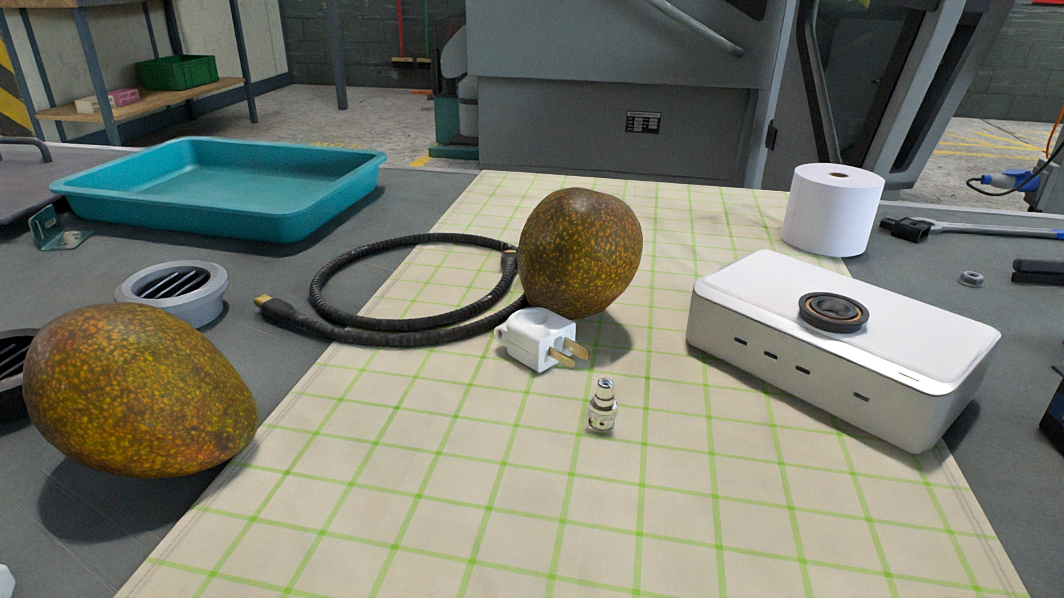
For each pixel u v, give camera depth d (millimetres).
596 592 236
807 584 239
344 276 470
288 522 264
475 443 308
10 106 2506
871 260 500
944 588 237
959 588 236
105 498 276
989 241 536
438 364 368
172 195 616
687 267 483
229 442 280
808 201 496
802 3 1593
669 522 265
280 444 307
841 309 334
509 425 320
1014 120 4929
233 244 521
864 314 322
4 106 2482
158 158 655
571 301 364
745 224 562
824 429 318
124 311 261
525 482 286
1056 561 248
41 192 576
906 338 315
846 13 2315
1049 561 248
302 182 652
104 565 246
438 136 3926
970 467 295
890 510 271
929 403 285
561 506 273
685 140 2035
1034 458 301
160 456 258
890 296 354
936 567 245
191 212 521
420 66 5701
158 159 655
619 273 357
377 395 341
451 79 3745
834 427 319
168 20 4420
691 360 372
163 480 286
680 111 1996
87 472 290
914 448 297
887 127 1163
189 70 4113
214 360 278
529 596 234
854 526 263
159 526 263
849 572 243
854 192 476
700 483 285
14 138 652
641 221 567
